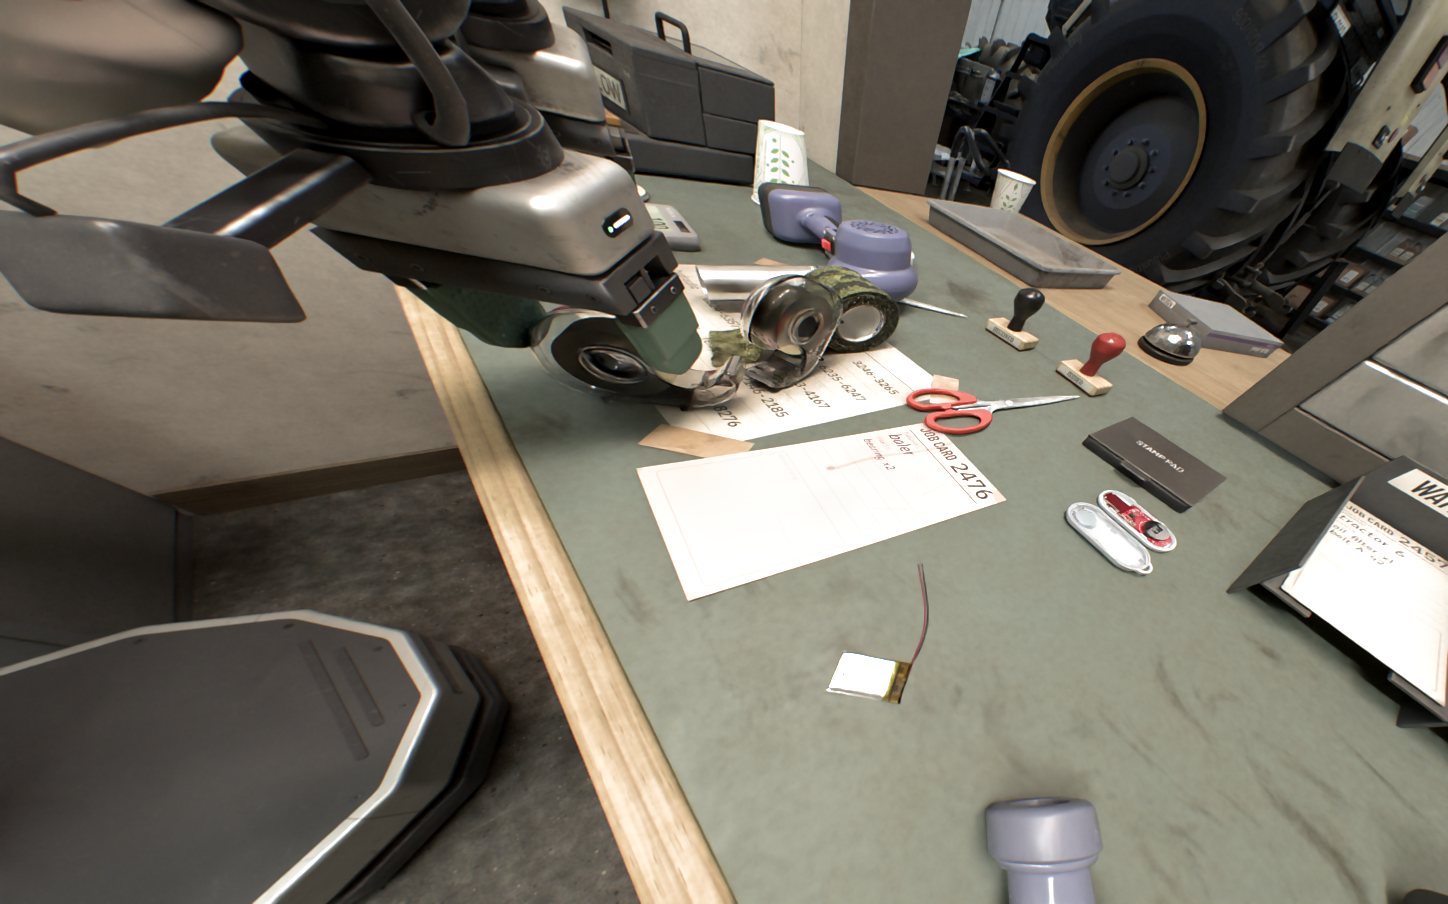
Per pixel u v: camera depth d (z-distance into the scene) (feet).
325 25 0.329
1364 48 9.412
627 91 1.682
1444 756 0.824
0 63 0.269
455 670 2.212
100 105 0.307
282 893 1.496
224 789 1.614
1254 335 2.334
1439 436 1.262
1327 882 0.611
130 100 0.314
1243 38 6.789
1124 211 9.888
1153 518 1.076
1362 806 0.707
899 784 0.555
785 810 0.506
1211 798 0.649
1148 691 0.749
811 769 0.541
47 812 1.478
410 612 2.765
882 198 2.697
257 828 1.572
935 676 0.666
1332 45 6.690
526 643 2.817
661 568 0.668
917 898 0.484
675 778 0.504
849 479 0.908
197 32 0.305
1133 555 0.977
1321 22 7.110
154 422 2.372
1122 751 0.663
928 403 1.200
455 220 0.476
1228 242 8.325
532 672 2.718
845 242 1.293
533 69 0.731
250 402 2.517
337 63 0.345
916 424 1.105
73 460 2.325
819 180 2.587
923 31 2.262
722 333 1.136
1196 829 0.613
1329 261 13.137
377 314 2.500
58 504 2.173
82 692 1.685
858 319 1.294
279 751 1.716
